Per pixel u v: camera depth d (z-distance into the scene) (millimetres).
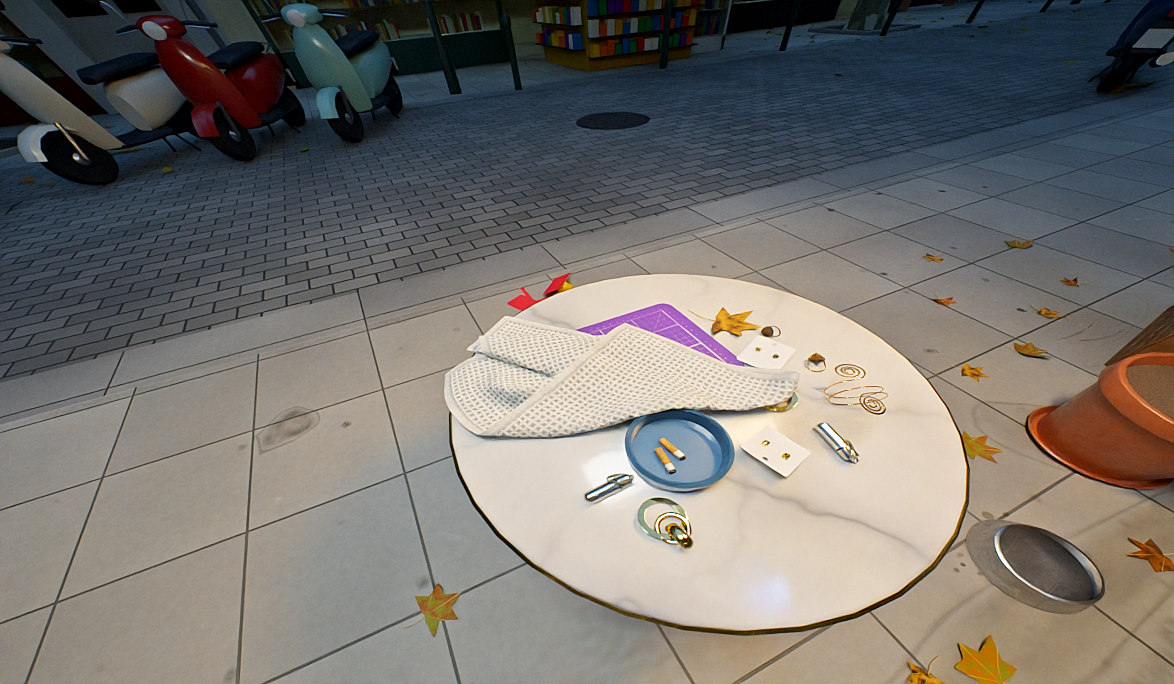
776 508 357
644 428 419
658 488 377
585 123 3607
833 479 374
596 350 481
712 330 519
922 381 453
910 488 363
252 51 3420
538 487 385
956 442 395
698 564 327
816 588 310
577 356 475
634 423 400
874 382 455
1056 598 772
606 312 577
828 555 327
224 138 3091
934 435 402
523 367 497
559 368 471
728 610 303
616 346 487
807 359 487
